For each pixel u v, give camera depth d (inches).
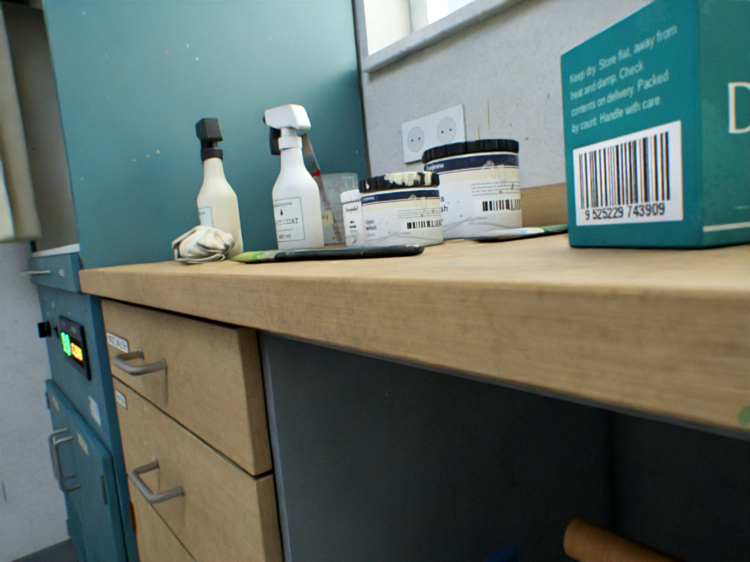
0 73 45.80
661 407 5.30
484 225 24.79
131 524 32.81
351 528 18.27
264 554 16.57
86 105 31.61
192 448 20.91
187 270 17.70
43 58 54.04
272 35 39.56
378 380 18.89
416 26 47.21
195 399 19.73
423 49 39.70
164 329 21.66
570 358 6.03
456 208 25.04
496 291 6.74
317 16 42.12
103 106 32.21
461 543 22.19
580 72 10.61
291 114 29.00
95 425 36.97
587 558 12.51
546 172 33.00
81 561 51.97
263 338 16.01
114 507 33.34
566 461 27.61
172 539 25.64
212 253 23.59
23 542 55.67
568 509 27.89
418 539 20.47
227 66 37.32
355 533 18.39
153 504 27.87
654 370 5.30
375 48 45.13
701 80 8.04
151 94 34.02
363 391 18.45
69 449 46.31
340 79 43.77
